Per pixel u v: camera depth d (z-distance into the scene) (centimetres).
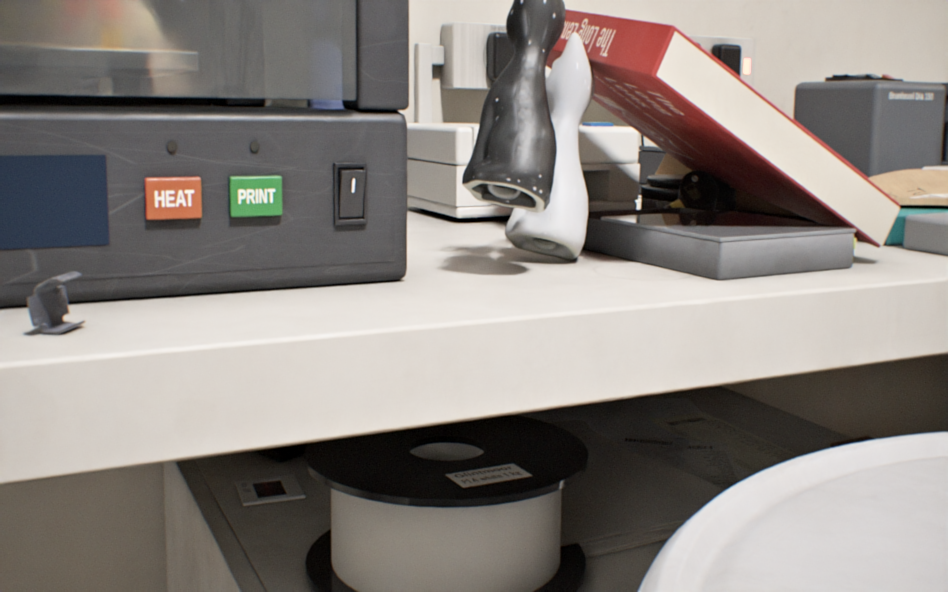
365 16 51.1
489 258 63.0
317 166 50.9
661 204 81.6
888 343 56.9
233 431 40.4
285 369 41.1
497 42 103.3
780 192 66.0
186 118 47.8
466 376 44.9
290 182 50.4
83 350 38.3
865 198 61.4
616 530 73.4
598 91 74.5
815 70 130.6
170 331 41.7
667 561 34.3
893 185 90.3
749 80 121.3
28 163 44.9
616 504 78.7
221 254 49.2
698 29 121.4
